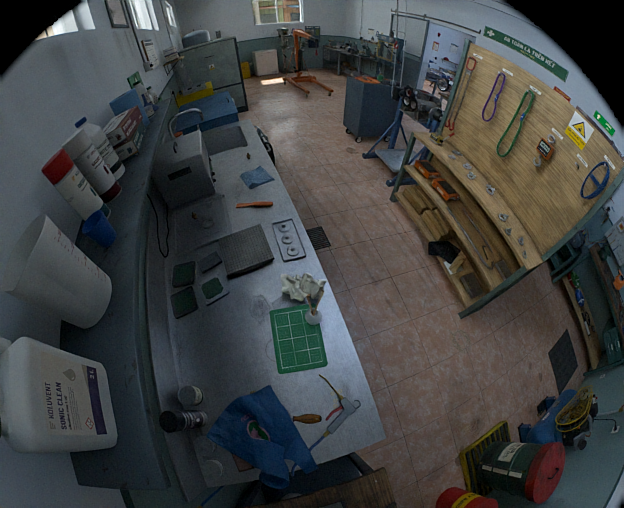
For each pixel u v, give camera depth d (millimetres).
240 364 840
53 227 200
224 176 1209
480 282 1696
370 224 2092
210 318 906
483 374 1558
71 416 187
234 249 969
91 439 207
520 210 1023
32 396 136
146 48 712
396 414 1522
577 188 478
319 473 1226
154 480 244
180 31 2245
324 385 803
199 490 622
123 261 372
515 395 1453
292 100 3310
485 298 1380
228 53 1995
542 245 934
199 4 1616
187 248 1029
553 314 1676
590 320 1391
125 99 452
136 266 373
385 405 1551
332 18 2767
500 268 1312
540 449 731
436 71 3709
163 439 598
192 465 664
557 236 780
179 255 1018
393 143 2290
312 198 2231
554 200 700
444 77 3667
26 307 243
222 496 775
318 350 843
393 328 1742
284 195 1118
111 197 436
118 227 408
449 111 1155
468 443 1377
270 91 3611
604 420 535
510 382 1502
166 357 795
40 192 268
